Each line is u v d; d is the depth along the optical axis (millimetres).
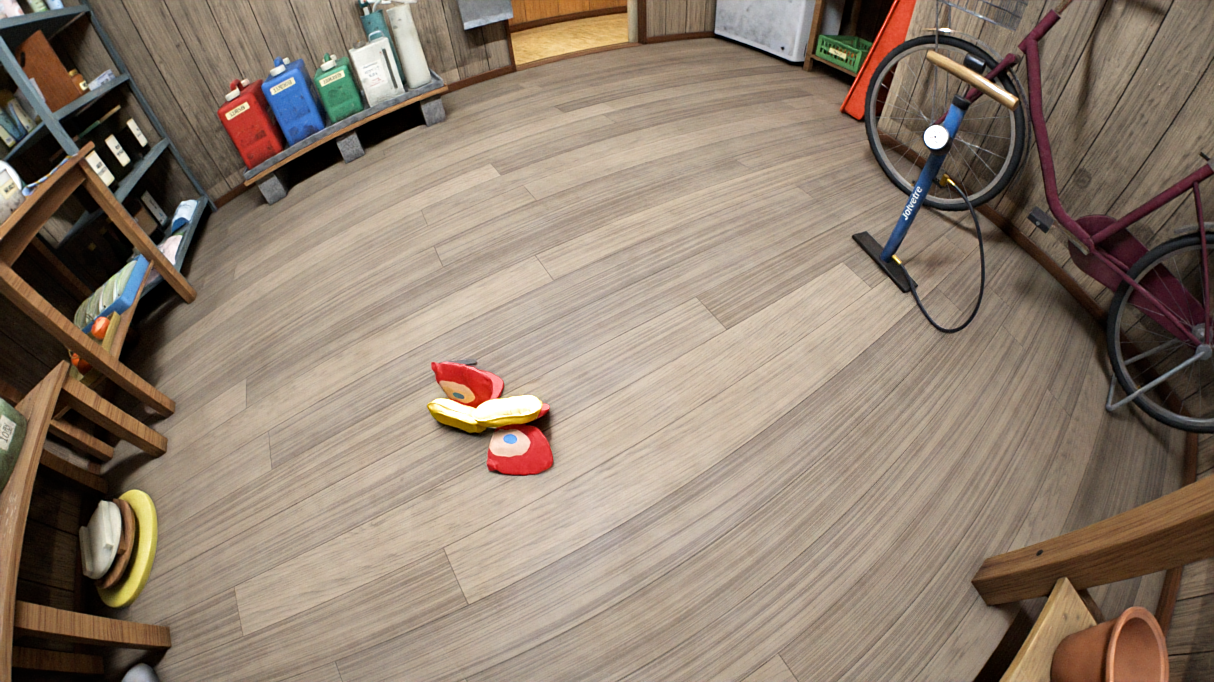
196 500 731
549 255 1109
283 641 566
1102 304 839
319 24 1342
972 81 544
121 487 736
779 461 753
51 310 475
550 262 1092
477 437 821
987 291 972
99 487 697
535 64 2165
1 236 314
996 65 682
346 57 1443
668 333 939
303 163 1736
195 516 706
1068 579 340
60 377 478
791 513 693
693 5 2236
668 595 632
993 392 779
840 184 1281
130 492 709
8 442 324
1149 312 561
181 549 653
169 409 867
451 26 1721
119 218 796
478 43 1874
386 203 1354
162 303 1221
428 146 1593
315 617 603
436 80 1643
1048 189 734
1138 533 233
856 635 546
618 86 1835
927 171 766
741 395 840
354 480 772
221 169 1525
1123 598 409
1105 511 539
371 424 847
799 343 904
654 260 1075
